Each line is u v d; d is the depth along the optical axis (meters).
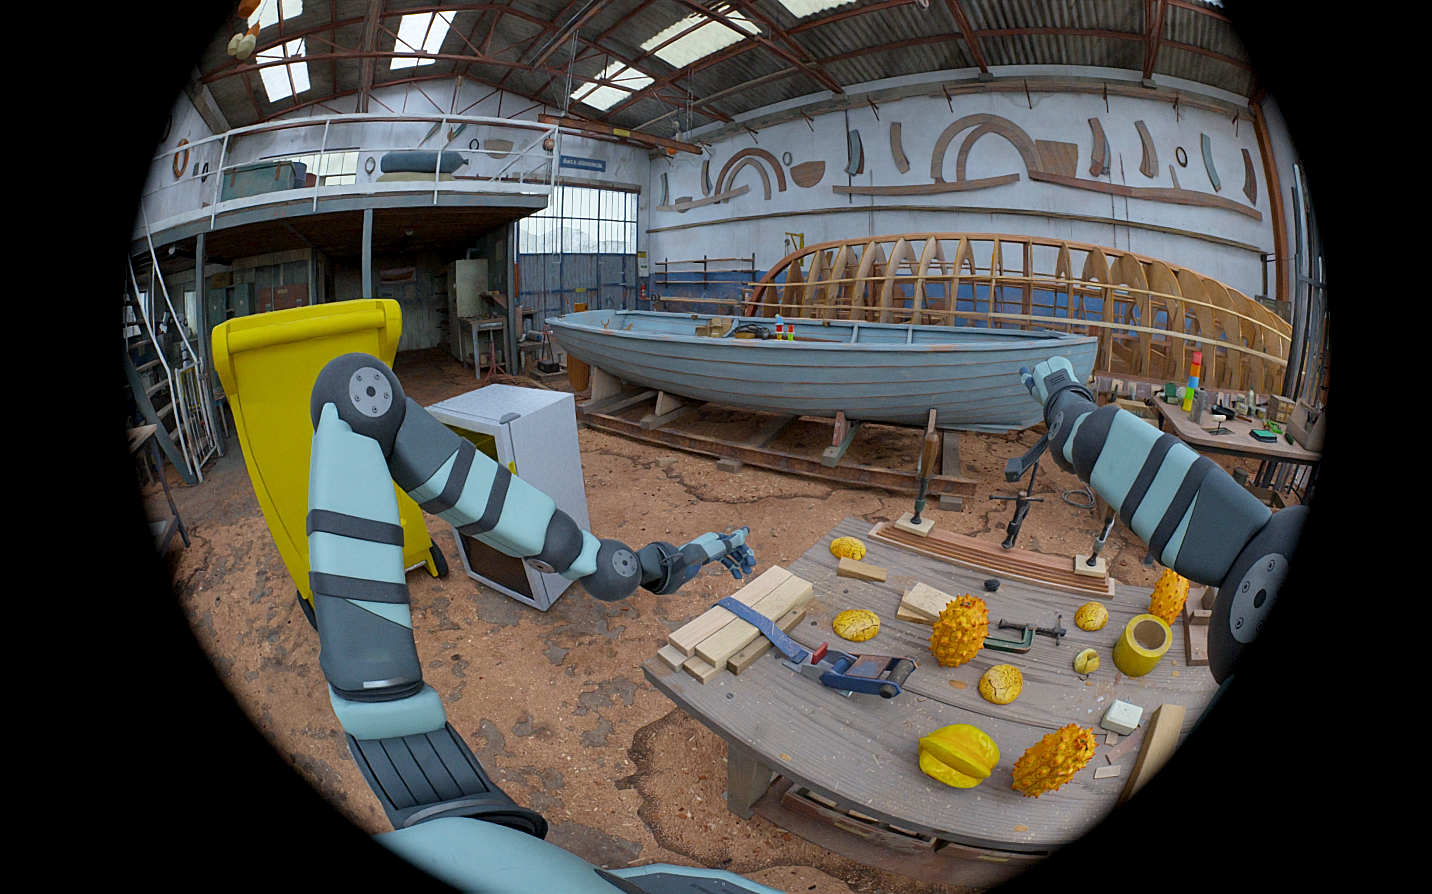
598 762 0.736
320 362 0.997
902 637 0.497
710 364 2.766
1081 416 0.267
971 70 5.728
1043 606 0.473
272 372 0.804
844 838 0.387
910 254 5.243
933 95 6.282
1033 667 0.355
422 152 3.307
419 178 3.354
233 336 0.594
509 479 0.327
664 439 3.180
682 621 1.446
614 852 0.402
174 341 1.875
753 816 0.564
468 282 5.923
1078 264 5.187
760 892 0.231
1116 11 2.422
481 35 6.042
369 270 3.015
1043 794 0.133
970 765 0.204
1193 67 2.045
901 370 2.322
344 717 0.086
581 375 4.363
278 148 4.323
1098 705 0.222
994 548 0.620
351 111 5.608
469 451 0.302
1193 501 0.102
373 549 0.183
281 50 2.357
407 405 0.265
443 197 3.481
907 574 0.652
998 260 4.109
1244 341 2.674
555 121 4.962
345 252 5.428
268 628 0.593
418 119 6.790
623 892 0.055
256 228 2.061
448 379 5.284
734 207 10.258
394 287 7.229
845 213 8.237
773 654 0.494
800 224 9.028
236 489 1.342
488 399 1.546
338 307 1.052
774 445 3.313
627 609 1.488
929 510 2.183
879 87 7.132
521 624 1.303
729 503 2.443
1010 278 3.312
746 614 0.536
